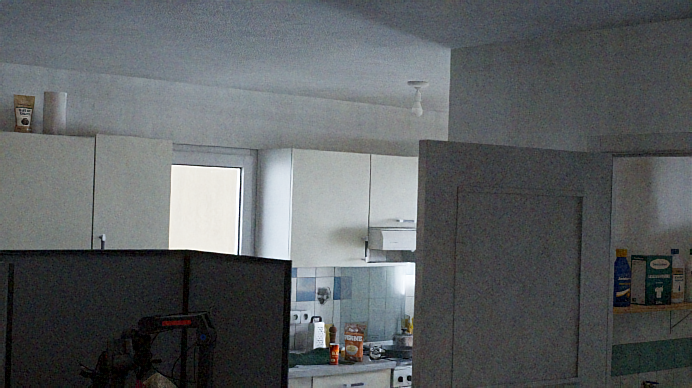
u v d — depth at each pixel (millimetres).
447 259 3306
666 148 3568
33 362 4499
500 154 3428
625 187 5056
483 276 3393
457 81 4359
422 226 3257
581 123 3860
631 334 5105
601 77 3796
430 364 3272
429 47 4369
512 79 4126
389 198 6589
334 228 6309
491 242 3411
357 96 6465
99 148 5323
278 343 4358
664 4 3311
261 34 4170
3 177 5008
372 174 6496
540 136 4008
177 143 6009
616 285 4821
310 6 3539
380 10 3571
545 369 3558
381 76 5414
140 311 4813
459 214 3325
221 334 4709
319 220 6235
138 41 4465
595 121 3811
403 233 6500
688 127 3516
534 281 3523
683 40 3540
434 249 3275
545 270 3552
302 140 6561
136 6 3643
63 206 5204
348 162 6371
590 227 3675
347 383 6068
